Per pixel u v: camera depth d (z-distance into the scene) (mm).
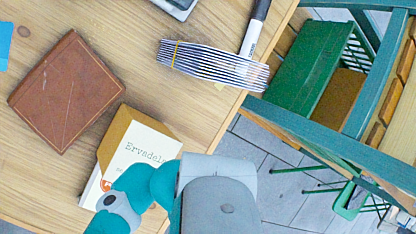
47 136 263
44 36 248
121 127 273
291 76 659
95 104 281
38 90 246
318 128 451
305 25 699
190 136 368
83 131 283
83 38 270
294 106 609
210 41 342
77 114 274
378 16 1682
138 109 324
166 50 320
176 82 337
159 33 310
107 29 280
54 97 257
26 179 276
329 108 773
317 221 2009
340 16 1479
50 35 251
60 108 263
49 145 267
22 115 244
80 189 315
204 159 54
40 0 234
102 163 276
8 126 252
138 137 264
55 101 259
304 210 1853
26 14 231
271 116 552
